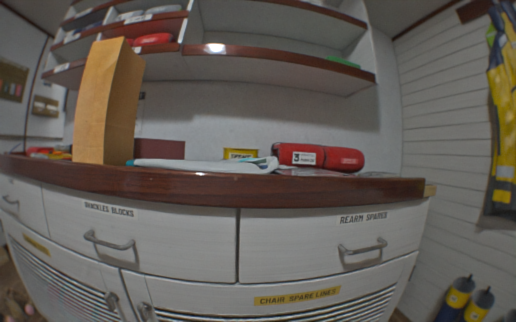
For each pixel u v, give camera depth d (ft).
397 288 1.224
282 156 1.890
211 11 1.988
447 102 1.924
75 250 0.814
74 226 0.815
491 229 1.004
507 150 0.744
